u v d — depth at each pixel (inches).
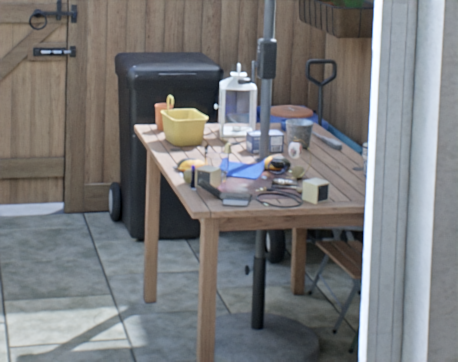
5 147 227.14
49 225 222.80
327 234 222.67
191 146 171.80
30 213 230.10
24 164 227.39
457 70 66.74
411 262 70.62
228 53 234.17
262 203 143.59
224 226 142.61
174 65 209.86
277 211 141.32
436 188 67.35
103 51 228.51
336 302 187.88
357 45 220.18
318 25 214.28
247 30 234.46
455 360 68.96
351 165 163.82
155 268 184.29
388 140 70.17
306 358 162.13
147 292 184.48
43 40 226.23
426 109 68.39
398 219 70.96
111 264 202.04
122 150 220.49
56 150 229.54
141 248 210.88
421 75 69.14
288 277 198.43
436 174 67.25
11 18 223.29
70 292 188.45
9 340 169.35
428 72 68.13
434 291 68.12
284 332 168.12
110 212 226.30
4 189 228.14
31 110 227.54
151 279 184.36
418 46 69.60
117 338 170.88
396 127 70.18
